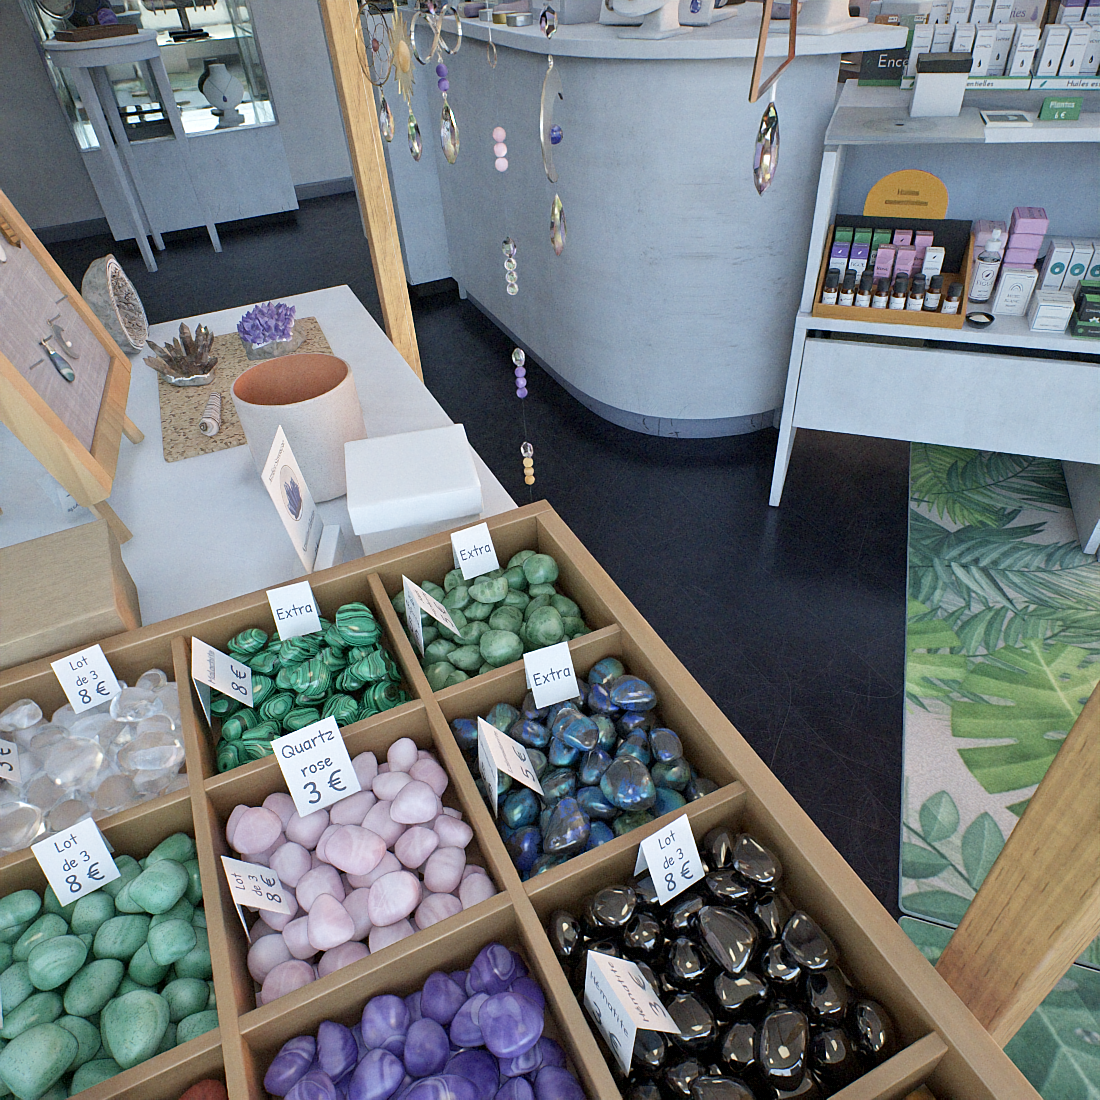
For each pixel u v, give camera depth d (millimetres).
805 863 289
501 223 2271
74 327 549
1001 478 1863
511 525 454
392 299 836
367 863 297
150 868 297
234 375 707
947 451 1964
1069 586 1568
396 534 485
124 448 626
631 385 1998
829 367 1579
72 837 301
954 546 1681
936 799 1219
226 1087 258
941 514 1768
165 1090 254
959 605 1543
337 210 3914
